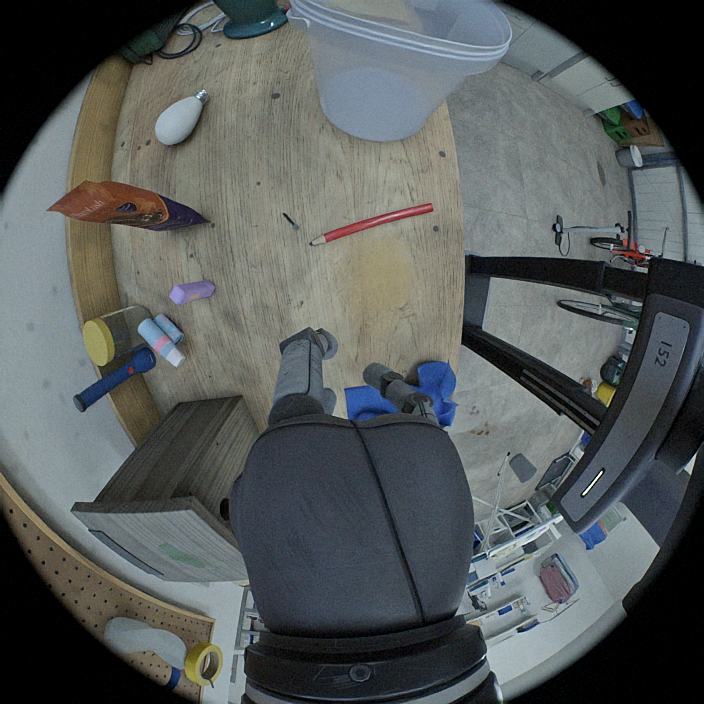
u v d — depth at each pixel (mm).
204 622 198
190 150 187
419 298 297
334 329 306
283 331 302
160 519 115
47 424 109
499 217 1022
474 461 1791
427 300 299
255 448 53
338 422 57
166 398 331
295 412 62
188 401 335
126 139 144
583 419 352
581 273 353
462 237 266
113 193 80
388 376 159
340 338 312
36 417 93
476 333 906
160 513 113
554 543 1772
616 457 130
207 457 210
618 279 250
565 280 411
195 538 132
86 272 175
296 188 232
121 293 251
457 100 710
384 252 271
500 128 772
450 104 729
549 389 479
